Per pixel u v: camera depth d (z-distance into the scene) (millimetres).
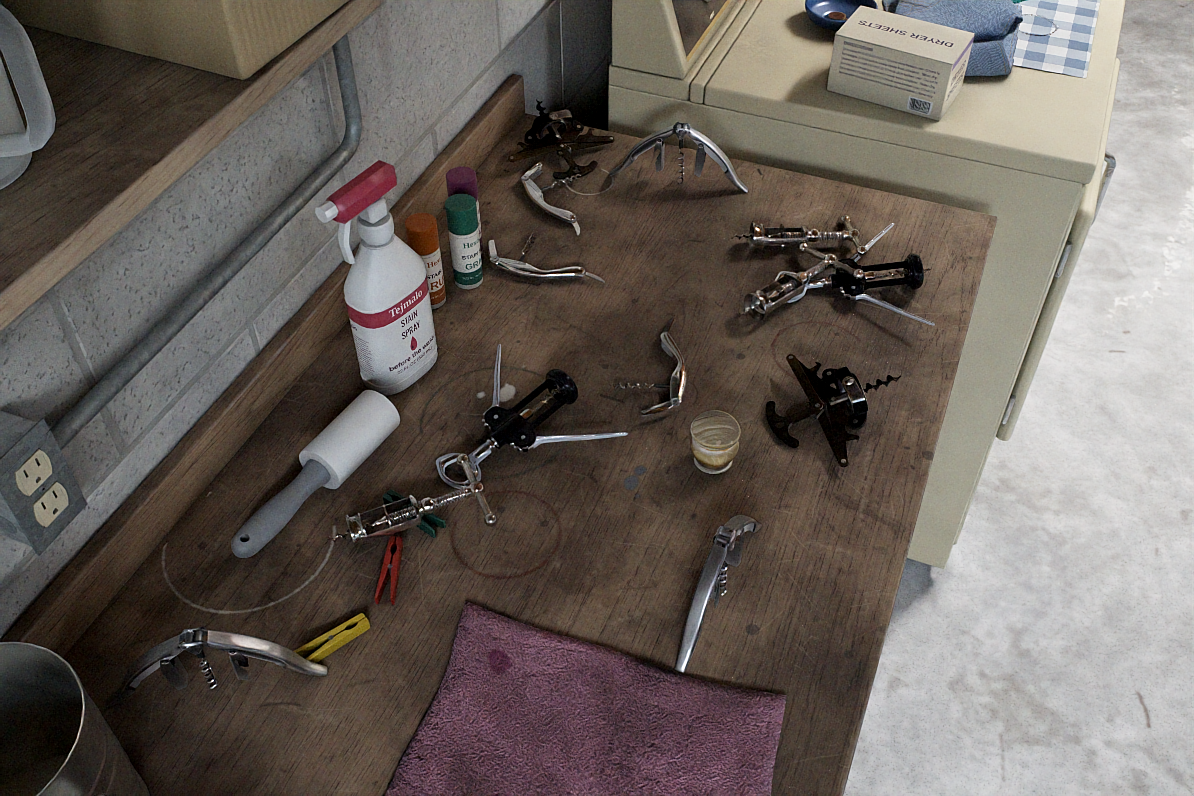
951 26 1670
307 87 1175
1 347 885
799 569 1087
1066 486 2282
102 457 1030
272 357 1210
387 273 1152
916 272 1348
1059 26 1728
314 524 1127
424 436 1210
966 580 2121
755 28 1730
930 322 1300
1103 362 2536
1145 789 1833
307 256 1266
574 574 1084
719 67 1648
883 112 1560
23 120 704
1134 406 2439
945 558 2079
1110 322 2631
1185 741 1892
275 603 1061
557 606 1058
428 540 1113
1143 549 2171
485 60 1548
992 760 1868
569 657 1014
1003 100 1582
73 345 962
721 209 1496
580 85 1911
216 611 1055
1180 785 1837
